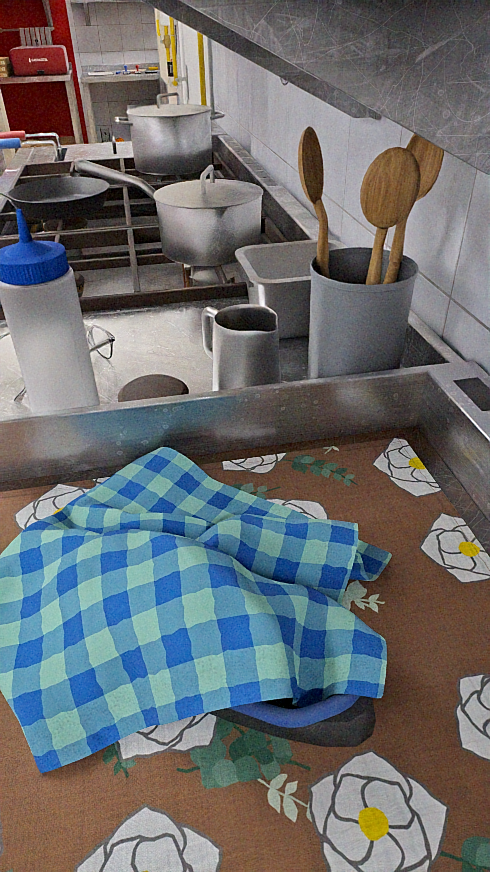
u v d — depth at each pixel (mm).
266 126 1486
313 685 388
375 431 678
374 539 539
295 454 644
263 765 381
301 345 854
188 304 984
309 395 631
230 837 348
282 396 625
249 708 367
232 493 593
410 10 456
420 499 581
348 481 605
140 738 397
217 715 400
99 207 1381
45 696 392
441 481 604
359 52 467
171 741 395
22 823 357
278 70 785
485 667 433
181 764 382
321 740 379
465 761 379
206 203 1013
